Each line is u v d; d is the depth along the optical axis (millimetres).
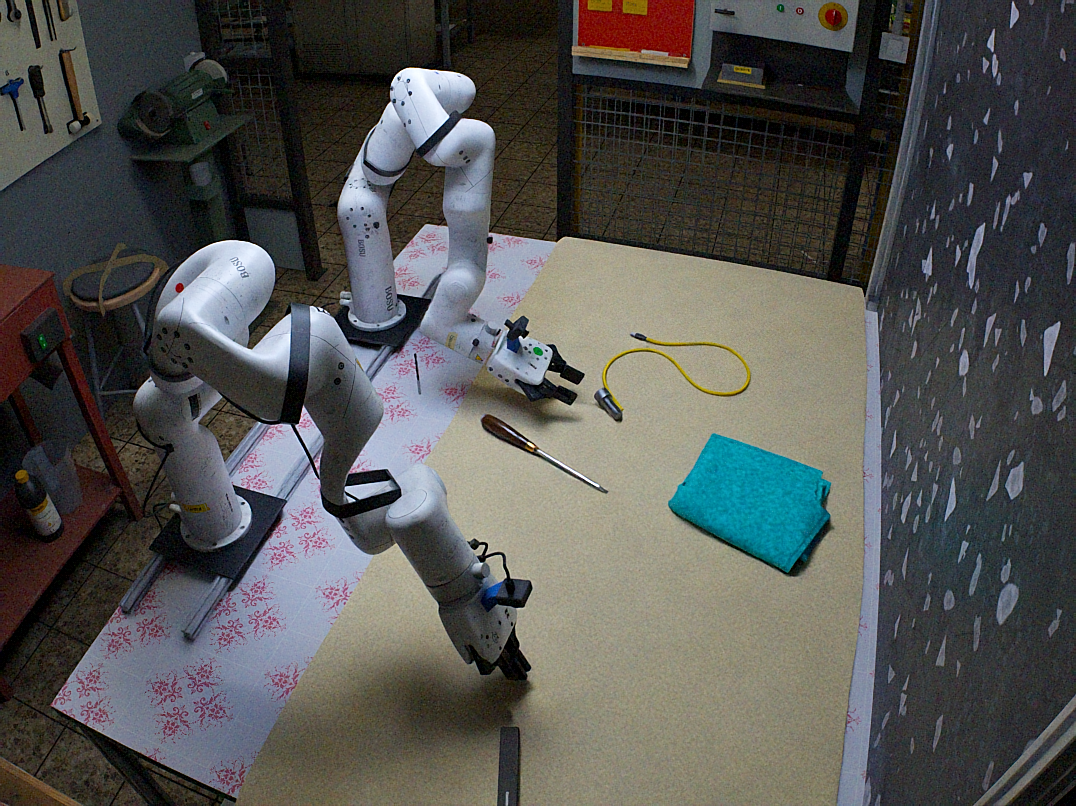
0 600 1955
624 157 4407
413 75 1334
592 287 1905
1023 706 567
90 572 2242
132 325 2864
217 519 1256
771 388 1630
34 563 2064
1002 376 823
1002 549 719
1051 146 725
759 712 1092
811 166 4398
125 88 2516
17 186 2157
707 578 1275
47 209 2310
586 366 1681
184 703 1088
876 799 918
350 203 1549
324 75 5505
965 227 1087
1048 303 702
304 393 875
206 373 875
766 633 1194
